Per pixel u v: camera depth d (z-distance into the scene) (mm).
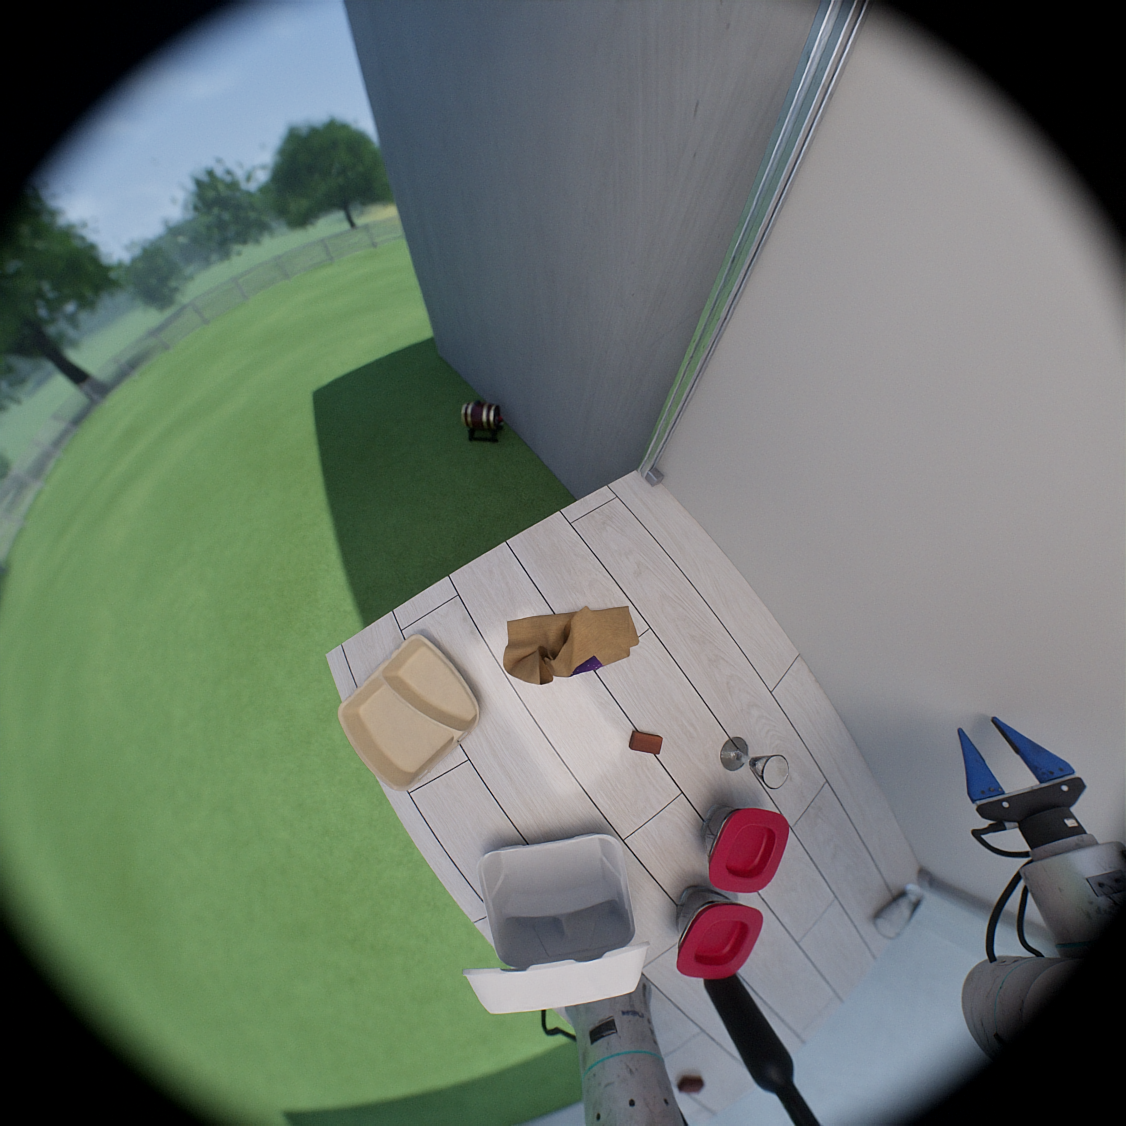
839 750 349
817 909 229
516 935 236
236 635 1020
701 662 419
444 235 776
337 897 621
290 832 706
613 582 468
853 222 88
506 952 208
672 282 363
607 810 330
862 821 288
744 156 141
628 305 472
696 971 164
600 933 233
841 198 81
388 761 334
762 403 279
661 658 421
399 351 2024
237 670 953
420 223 835
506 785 342
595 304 537
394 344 2094
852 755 343
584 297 545
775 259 158
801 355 204
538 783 345
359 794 824
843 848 272
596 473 1061
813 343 185
